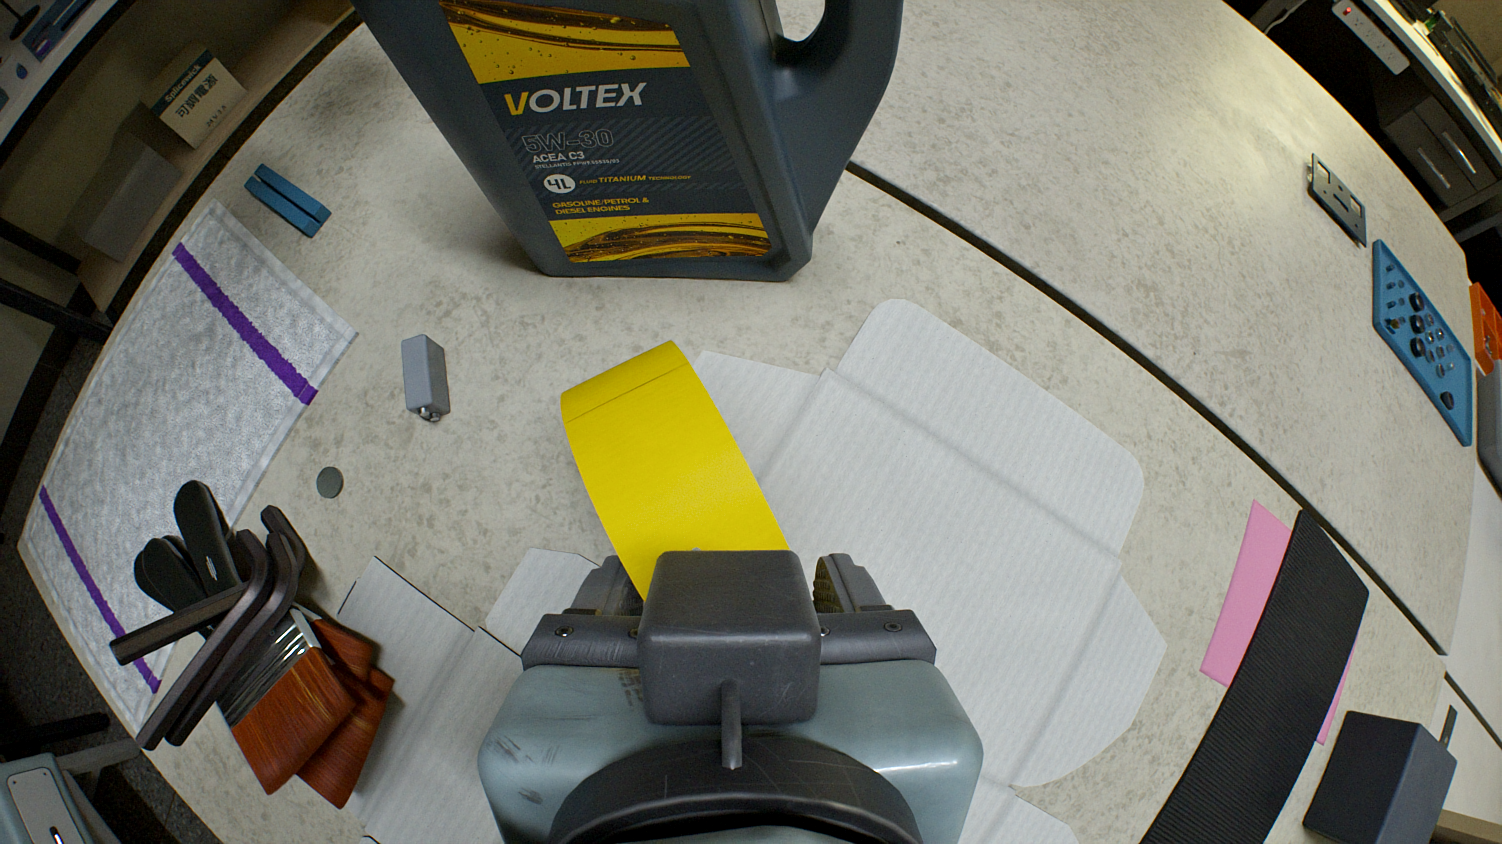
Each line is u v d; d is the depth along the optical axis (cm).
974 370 32.5
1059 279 34.7
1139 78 40.4
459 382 30.4
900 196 36.0
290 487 28.3
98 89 73.0
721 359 31.5
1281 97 43.6
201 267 30.1
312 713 21.1
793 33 37.4
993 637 29.6
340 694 21.9
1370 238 40.8
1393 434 35.8
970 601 29.9
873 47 17.1
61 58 41.0
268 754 19.7
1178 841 27.4
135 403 27.7
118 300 104.5
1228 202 38.3
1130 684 29.5
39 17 41.2
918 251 34.2
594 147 20.9
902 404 31.8
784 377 31.6
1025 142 37.0
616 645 11.8
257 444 28.2
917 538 30.4
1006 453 31.7
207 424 28.1
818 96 19.7
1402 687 31.0
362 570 27.9
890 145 35.7
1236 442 34.8
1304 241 38.8
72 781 57.8
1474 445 37.5
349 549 28.0
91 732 76.4
